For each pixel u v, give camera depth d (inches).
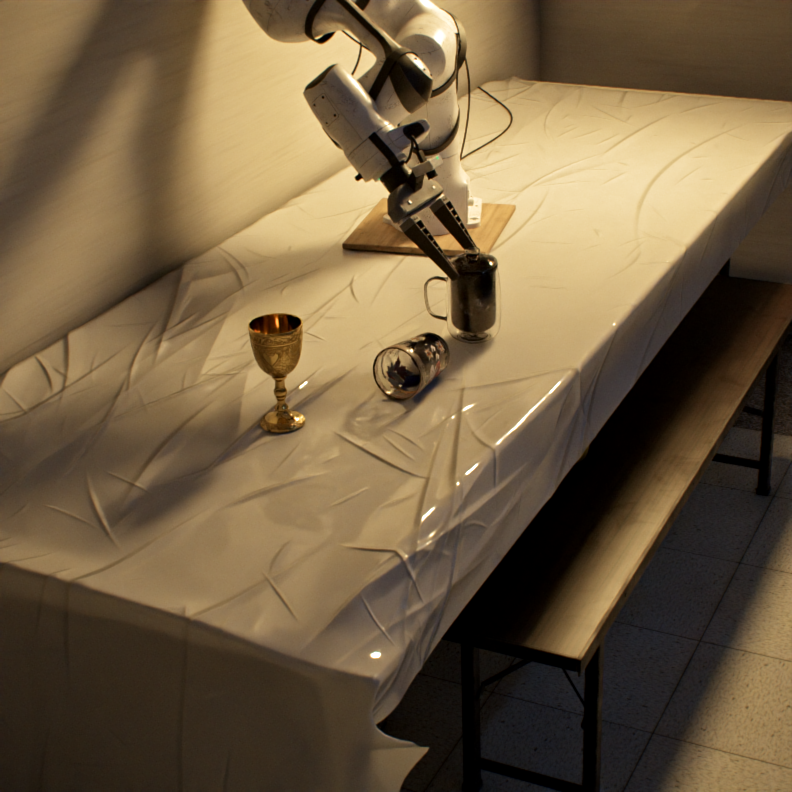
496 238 110.82
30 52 89.85
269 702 67.45
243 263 108.41
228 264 108.14
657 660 113.40
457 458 79.97
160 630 68.01
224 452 82.48
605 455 106.08
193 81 105.89
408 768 66.46
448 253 108.45
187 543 74.04
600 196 119.61
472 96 146.60
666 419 110.76
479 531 76.98
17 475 80.82
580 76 165.19
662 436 108.37
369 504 76.82
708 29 157.12
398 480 78.96
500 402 86.41
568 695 109.94
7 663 72.92
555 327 96.34
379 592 68.96
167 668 68.89
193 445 83.43
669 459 105.24
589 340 93.22
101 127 97.22
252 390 89.43
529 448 83.47
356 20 96.07
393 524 74.15
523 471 82.62
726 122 137.22
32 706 73.59
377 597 68.75
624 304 98.17
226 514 76.47
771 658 113.15
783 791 99.91
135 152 101.00
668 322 106.95
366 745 65.35
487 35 152.06
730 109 141.08
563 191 121.04
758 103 142.53
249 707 68.25
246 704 68.16
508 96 147.63
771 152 126.97
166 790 71.85
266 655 65.70
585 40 163.31
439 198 94.51
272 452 82.37
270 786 70.72
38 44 90.39
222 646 66.62
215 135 109.55
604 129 136.55
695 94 146.69
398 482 78.75
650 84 162.15
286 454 82.09
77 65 94.03
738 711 107.62
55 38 91.72
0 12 86.96
